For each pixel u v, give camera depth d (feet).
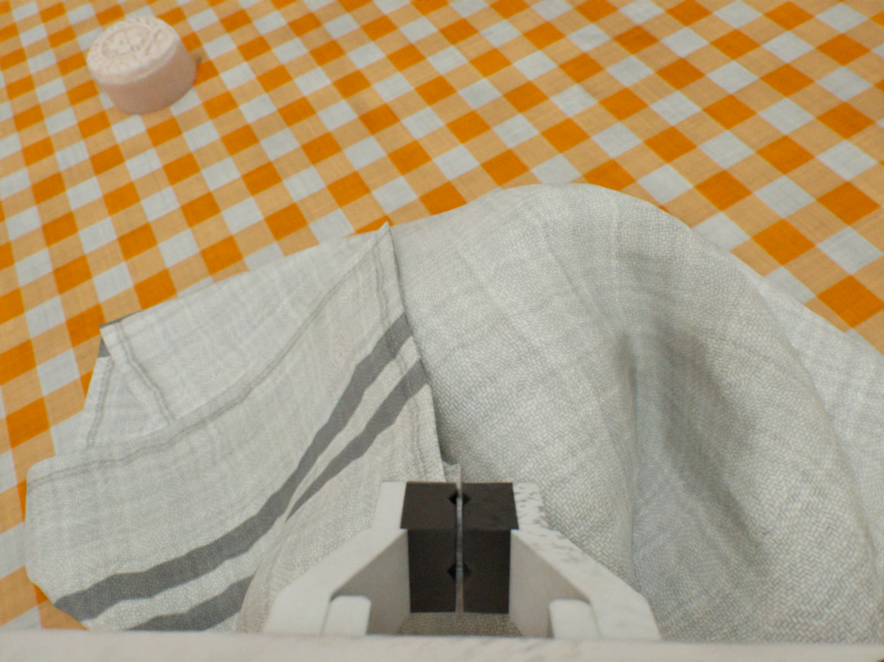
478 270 0.528
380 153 0.931
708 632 0.446
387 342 0.525
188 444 0.726
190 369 0.766
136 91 1.021
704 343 0.519
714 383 0.511
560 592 0.292
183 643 0.221
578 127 0.898
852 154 0.803
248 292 0.771
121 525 0.656
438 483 0.372
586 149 0.875
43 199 0.993
